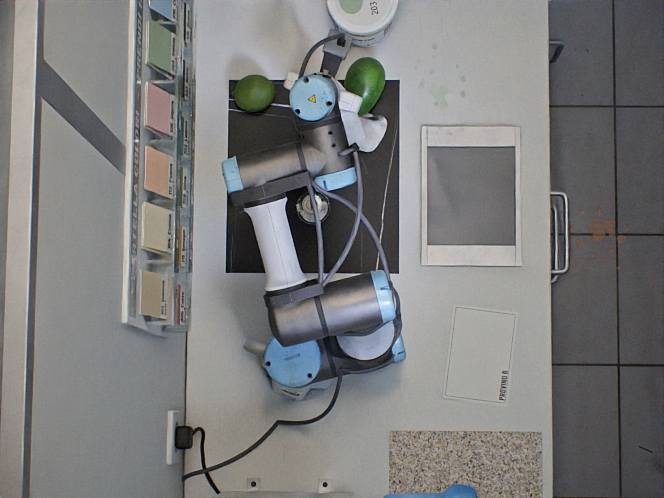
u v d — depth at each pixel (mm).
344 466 2494
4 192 1398
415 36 2577
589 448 3371
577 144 3455
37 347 1448
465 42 2573
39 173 1445
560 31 3488
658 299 3406
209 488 2497
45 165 1479
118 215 1887
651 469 3361
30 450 1413
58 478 1544
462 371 2503
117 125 1877
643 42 3478
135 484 2025
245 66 2581
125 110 1935
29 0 1438
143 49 2028
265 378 2493
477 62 2568
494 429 2493
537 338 2508
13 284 1406
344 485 2490
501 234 2527
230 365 2520
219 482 2497
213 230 2549
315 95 2051
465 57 2570
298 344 2314
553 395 3388
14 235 1411
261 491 2487
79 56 1642
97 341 1752
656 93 3463
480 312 2514
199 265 2542
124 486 1939
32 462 1430
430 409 2500
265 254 2104
